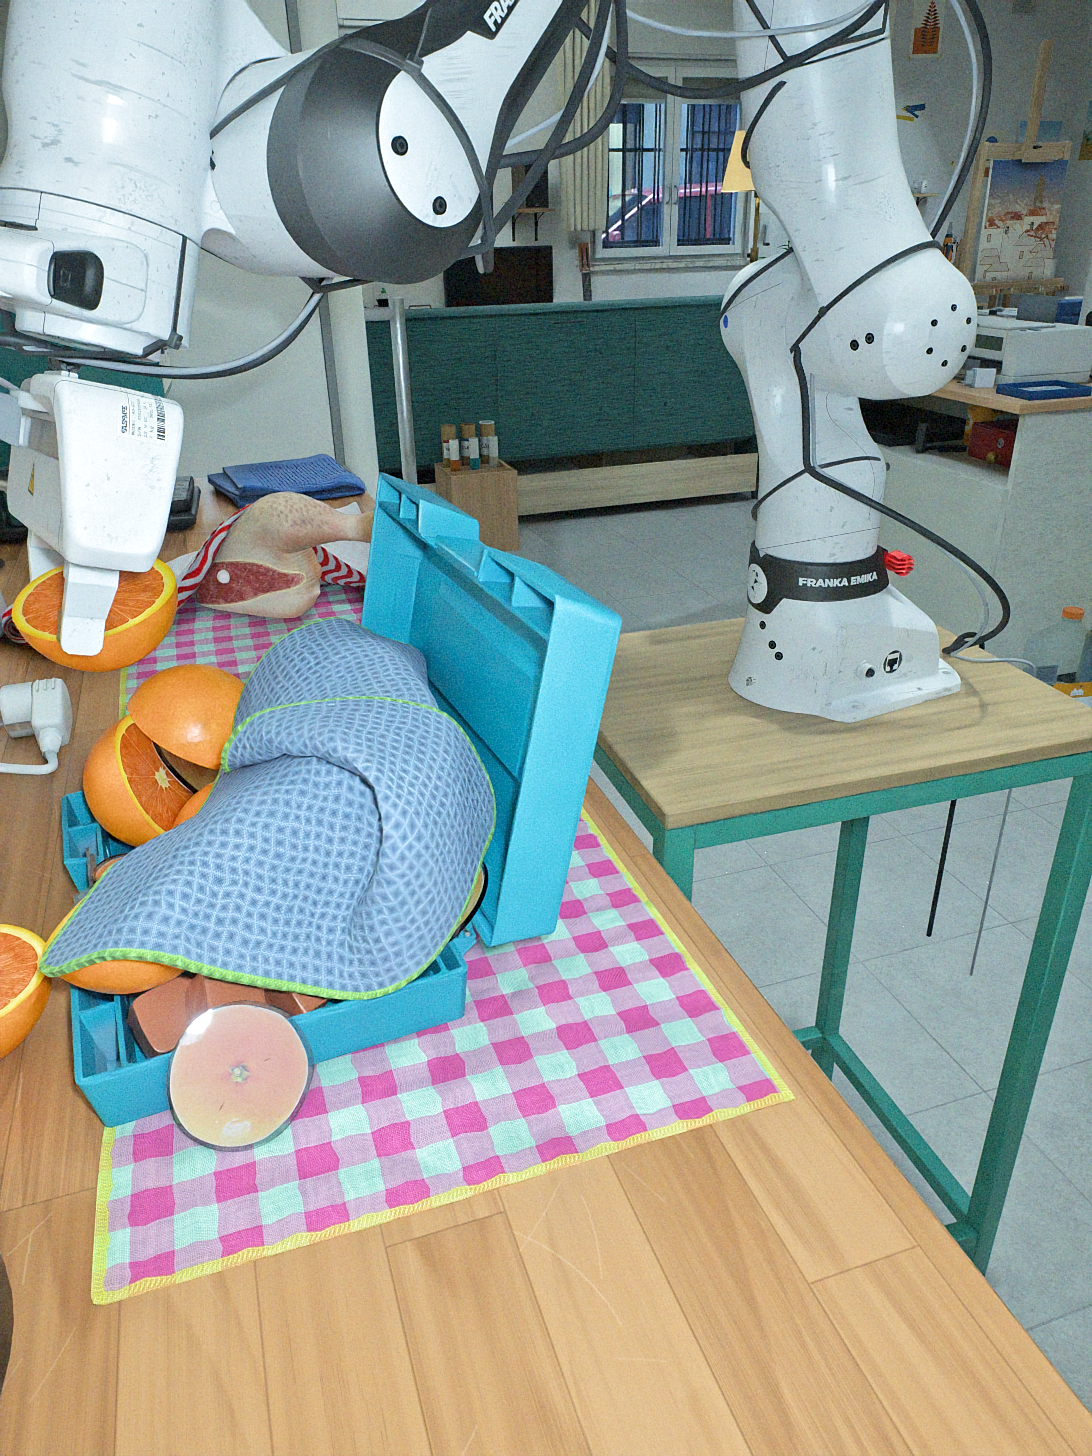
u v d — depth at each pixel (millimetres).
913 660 986
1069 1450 292
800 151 761
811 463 885
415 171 440
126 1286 342
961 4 7078
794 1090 413
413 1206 367
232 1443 298
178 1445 298
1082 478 2572
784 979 1827
